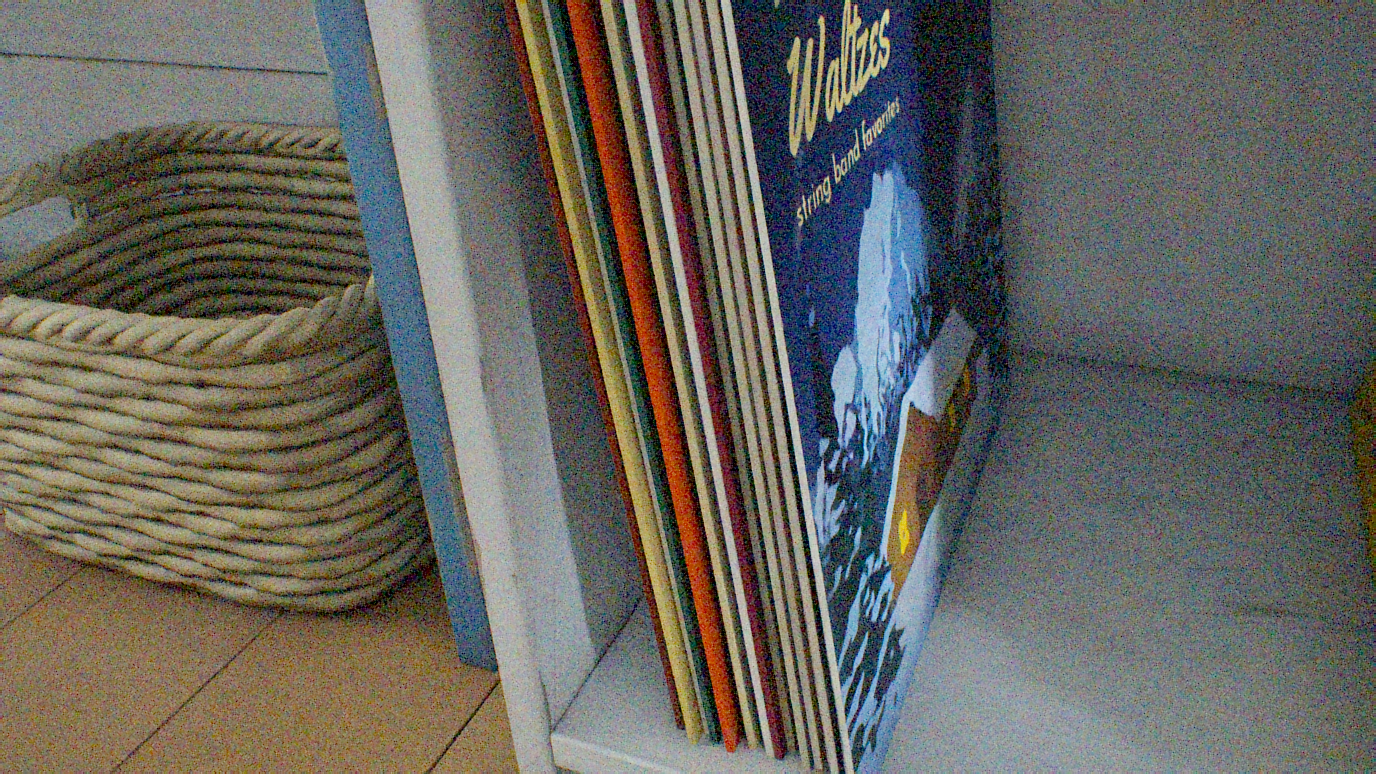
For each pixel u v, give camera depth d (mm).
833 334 328
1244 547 492
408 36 287
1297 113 538
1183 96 554
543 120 308
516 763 498
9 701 549
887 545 393
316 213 747
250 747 514
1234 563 483
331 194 735
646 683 440
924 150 419
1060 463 556
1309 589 467
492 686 540
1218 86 546
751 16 262
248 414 500
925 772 395
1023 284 637
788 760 403
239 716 532
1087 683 428
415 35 286
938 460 461
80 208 713
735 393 334
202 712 535
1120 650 442
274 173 743
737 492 349
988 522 518
